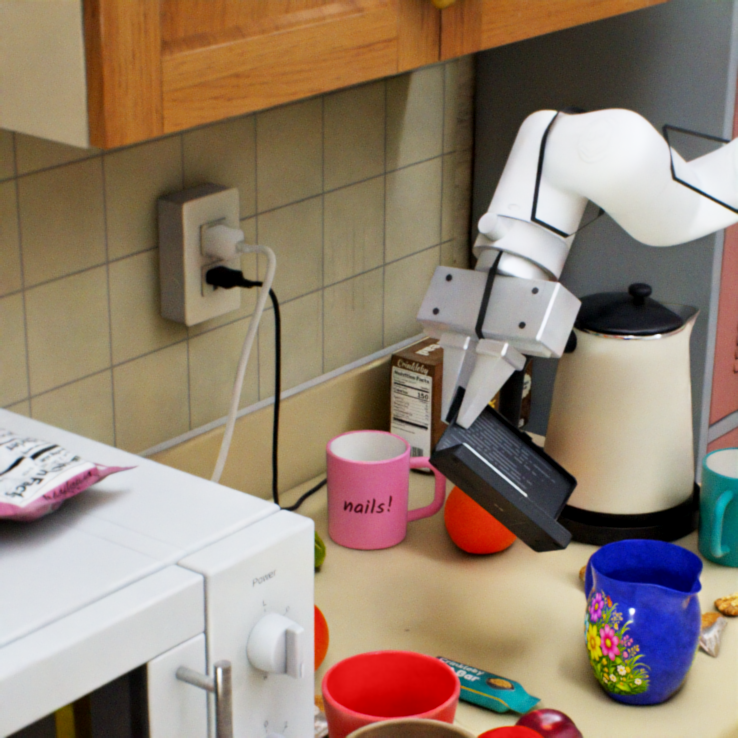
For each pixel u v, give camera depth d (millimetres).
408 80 2164
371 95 2120
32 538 1419
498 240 1708
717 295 2188
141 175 1876
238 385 1919
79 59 1410
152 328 1941
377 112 2135
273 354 2099
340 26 1595
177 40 1462
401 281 2246
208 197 1905
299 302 2111
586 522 2069
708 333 2195
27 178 1764
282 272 2077
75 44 1408
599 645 1752
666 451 2052
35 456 1455
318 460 2189
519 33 1794
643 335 2008
